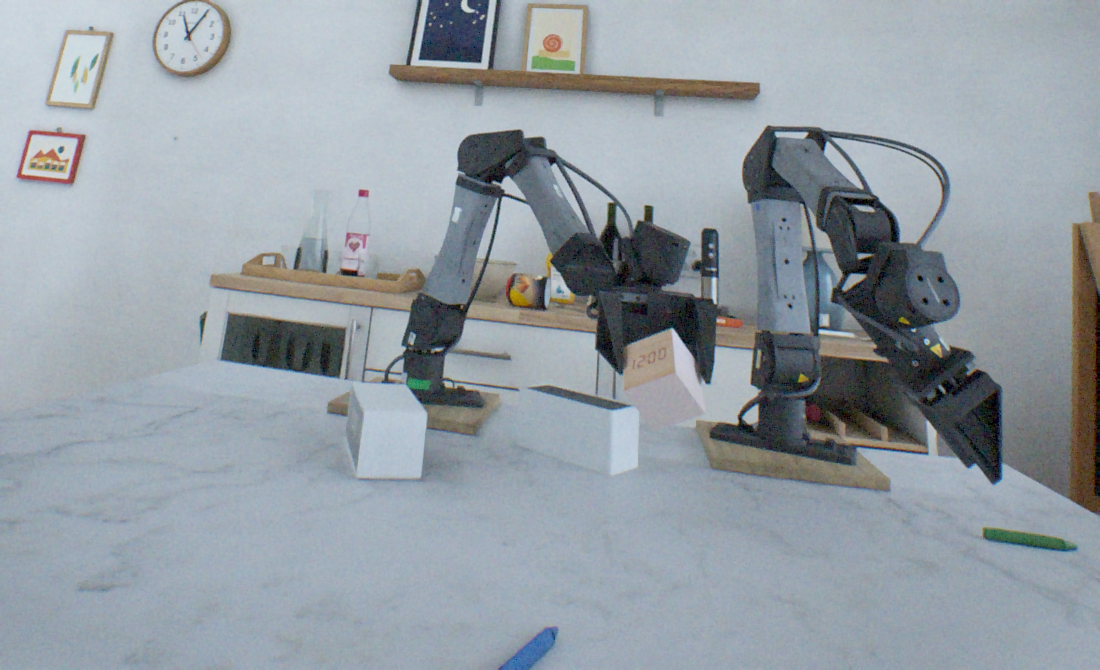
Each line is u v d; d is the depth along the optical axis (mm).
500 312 1740
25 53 2758
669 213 2181
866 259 826
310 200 2377
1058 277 1950
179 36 2626
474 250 1107
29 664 381
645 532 666
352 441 808
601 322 830
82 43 2714
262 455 782
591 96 2341
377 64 2501
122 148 2553
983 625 522
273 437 851
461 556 581
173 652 409
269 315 1835
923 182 2091
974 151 2096
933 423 770
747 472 876
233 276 1887
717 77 2295
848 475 855
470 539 616
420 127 2400
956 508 795
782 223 1038
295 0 2639
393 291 1877
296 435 869
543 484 778
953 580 601
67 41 2728
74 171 2541
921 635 503
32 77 2716
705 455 946
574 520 681
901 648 483
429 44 2432
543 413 910
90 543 532
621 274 949
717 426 1012
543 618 493
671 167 2225
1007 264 1982
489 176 1130
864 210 832
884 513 764
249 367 1230
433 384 1056
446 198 2306
